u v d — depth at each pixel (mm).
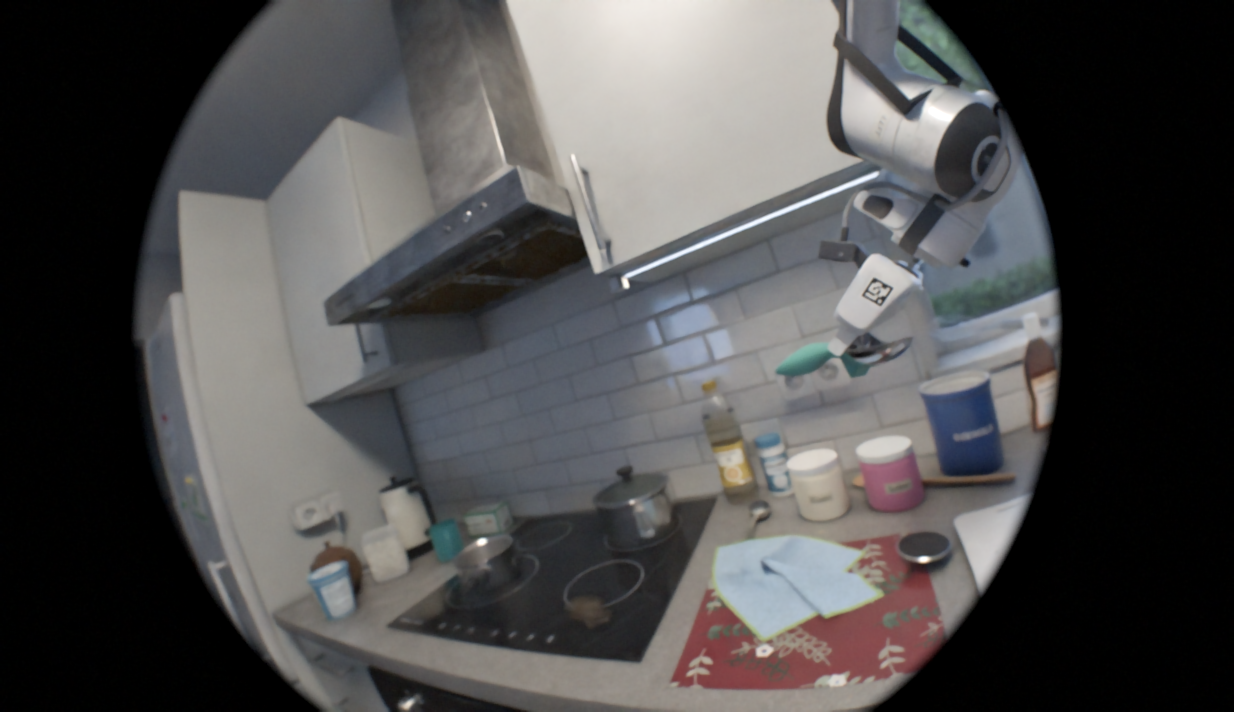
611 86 667
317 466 1180
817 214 779
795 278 860
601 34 667
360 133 1090
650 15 625
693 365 976
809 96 533
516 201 602
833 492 672
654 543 807
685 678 435
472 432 1328
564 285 1133
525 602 718
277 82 1205
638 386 1047
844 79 365
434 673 580
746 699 375
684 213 629
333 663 849
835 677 357
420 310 924
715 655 458
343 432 1287
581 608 647
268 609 916
